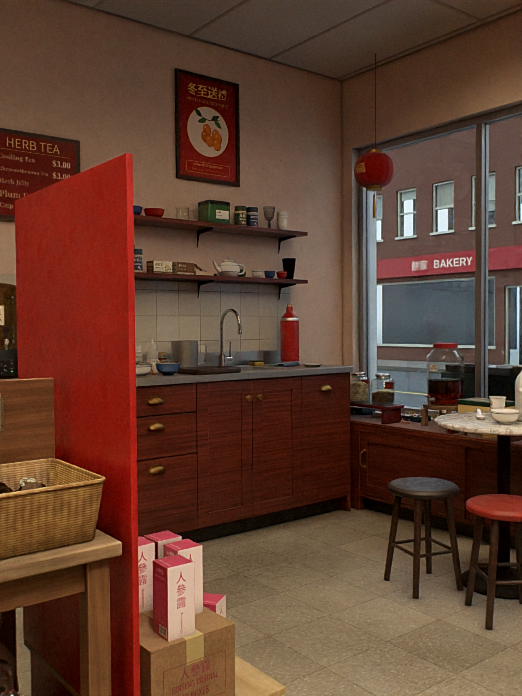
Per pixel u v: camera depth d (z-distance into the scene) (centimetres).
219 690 168.3
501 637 257.8
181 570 162.3
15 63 358.4
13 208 357.1
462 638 257.3
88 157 383.9
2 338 324.9
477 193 421.7
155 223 396.1
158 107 409.8
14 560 136.9
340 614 279.4
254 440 386.2
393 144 472.5
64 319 175.2
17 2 358.3
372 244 509.2
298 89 475.5
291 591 303.9
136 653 151.0
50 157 368.3
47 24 368.1
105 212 155.2
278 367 423.3
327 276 496.1
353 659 241.8
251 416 384.5
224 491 375.5
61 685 188.0
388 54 451.0
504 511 262.6
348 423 430.9
